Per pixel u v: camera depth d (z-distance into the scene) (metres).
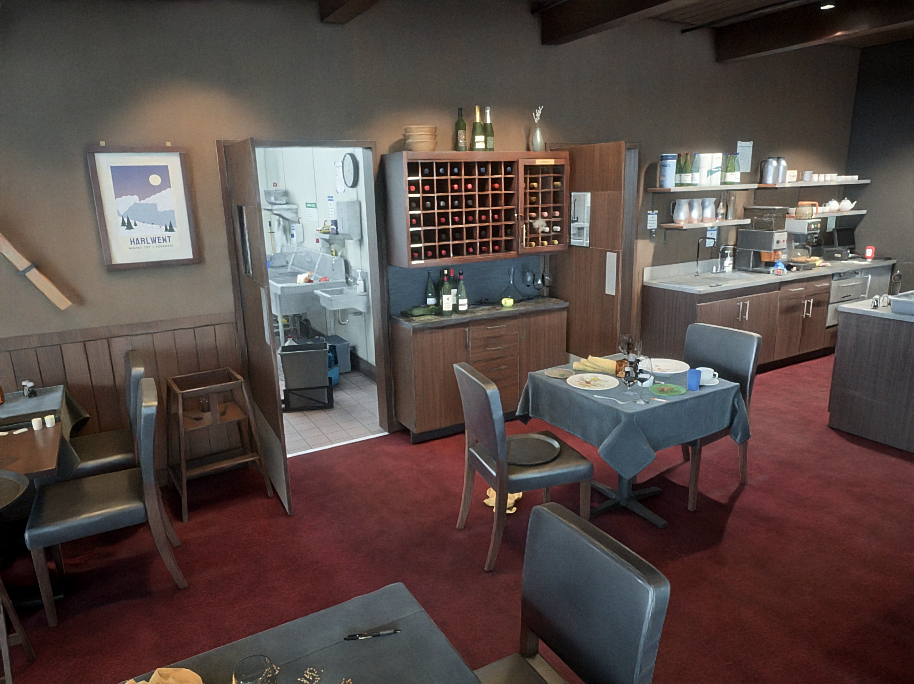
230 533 3.374
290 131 3.899
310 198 6.866
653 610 1.377
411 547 3.195
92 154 3.390
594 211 4.530
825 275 6.006
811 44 4.938
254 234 3.259
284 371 5.104
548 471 2.960
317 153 6.435
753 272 5.989
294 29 3.790
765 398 5.186
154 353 3.770
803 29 4.875
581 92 4.927
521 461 3.035
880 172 6.589
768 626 2.564
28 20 3.161
